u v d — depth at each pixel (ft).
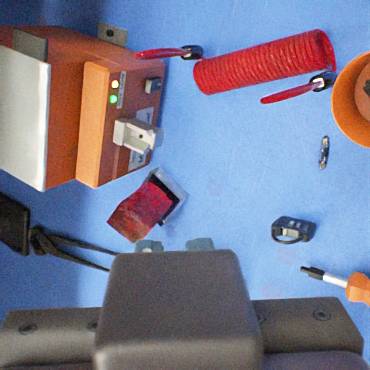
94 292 2.143
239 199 1.536
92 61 1.305
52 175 1.382
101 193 1.897
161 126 1.615
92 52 1.407
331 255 1.419
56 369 0.329
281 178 1.427
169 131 1.603
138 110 1.467
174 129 1.589
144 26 1.519
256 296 1.630
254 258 1.581
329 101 1.270
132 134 1.417
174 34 1.468
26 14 1.798
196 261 0.340
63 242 2.100
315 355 0.340
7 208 2.253
